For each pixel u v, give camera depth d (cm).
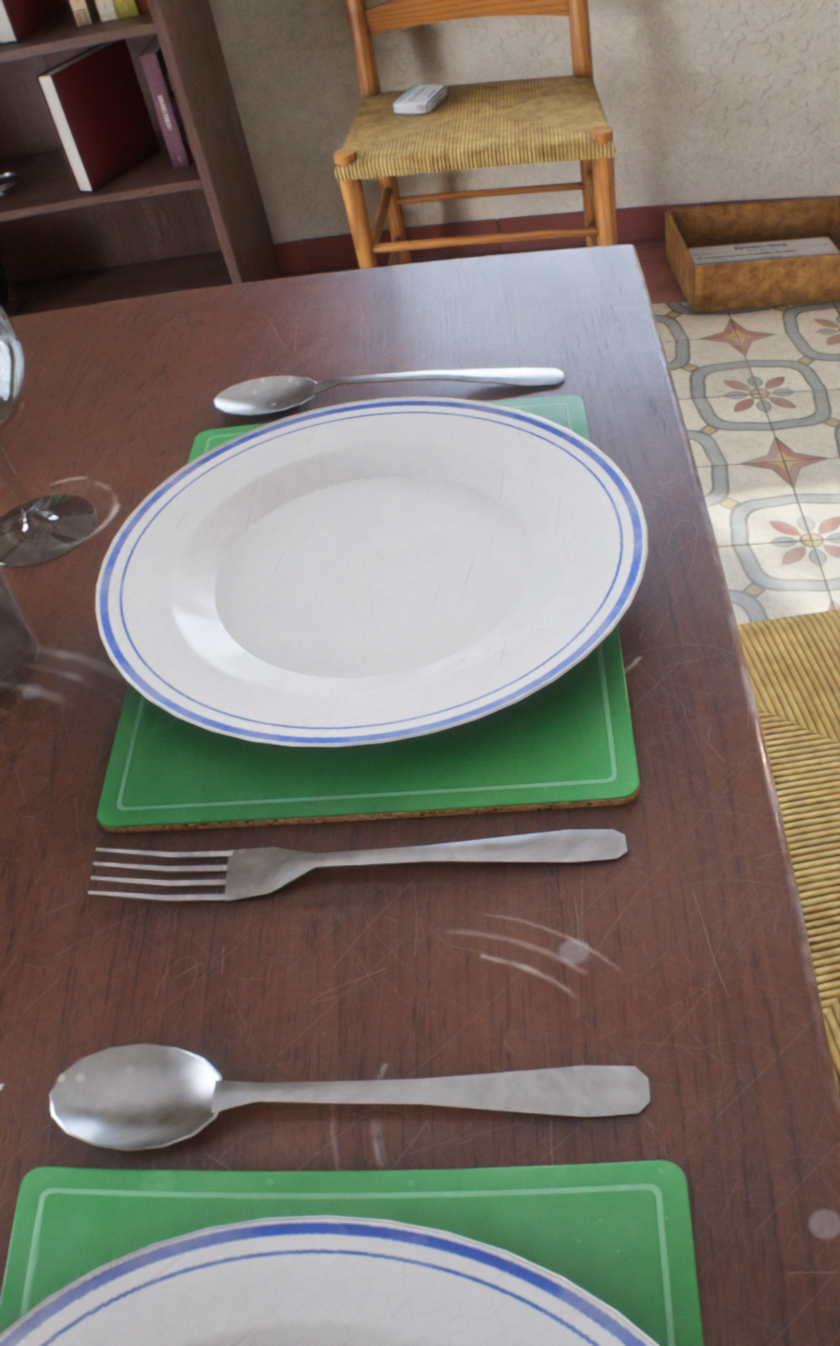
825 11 185.1
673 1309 30.3
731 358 192.3
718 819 42.5
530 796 43.6
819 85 197.3
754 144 208.3
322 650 49.6
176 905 42.7
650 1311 30.3
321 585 52.5
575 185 203.6
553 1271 31.5
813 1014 36.8
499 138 167.7
